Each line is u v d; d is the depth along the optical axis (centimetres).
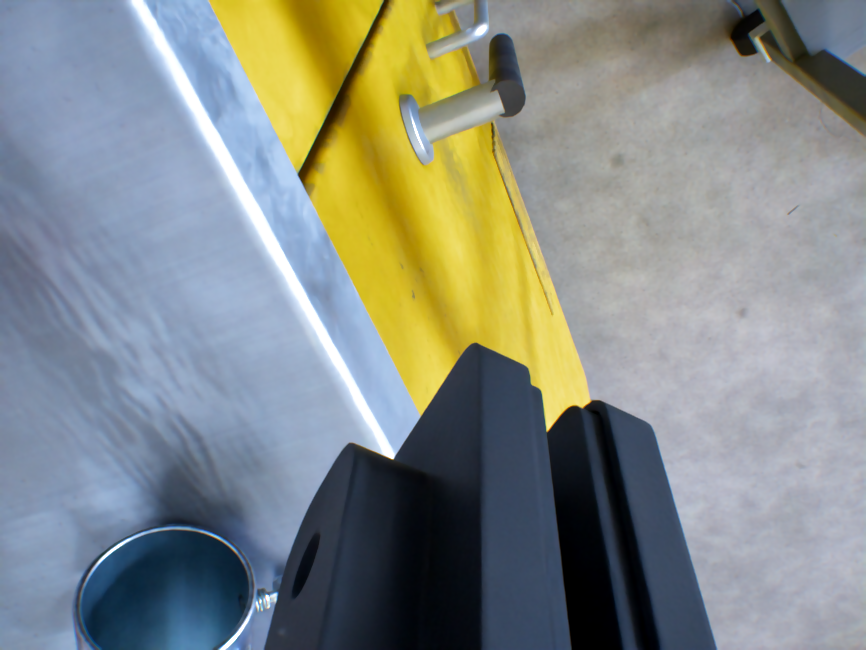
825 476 137.0
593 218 112.7
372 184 33.3
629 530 5.8
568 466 6.7
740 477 138.2
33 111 14.6
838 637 160.4
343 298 18.9
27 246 16.2
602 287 118.8
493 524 5.1
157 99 14.3
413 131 43.3
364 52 40.8
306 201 18.4
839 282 116.2
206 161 14.9
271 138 17.5
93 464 19.5
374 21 47.5
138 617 21.5
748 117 103.7
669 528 6.0
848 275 115.5
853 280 115.9
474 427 5.9
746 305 119.2
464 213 54.2
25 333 17.4
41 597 22.5
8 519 20.7
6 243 16.1
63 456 19.4
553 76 102.1
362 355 19.0
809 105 102.4
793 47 79.2
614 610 5.2
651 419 132.1
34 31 13.8
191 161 14.9
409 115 43.3
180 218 15.6
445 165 52.5
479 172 68.4
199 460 19.2
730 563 150.2
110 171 15.1
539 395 6.8
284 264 16.3
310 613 5.3
